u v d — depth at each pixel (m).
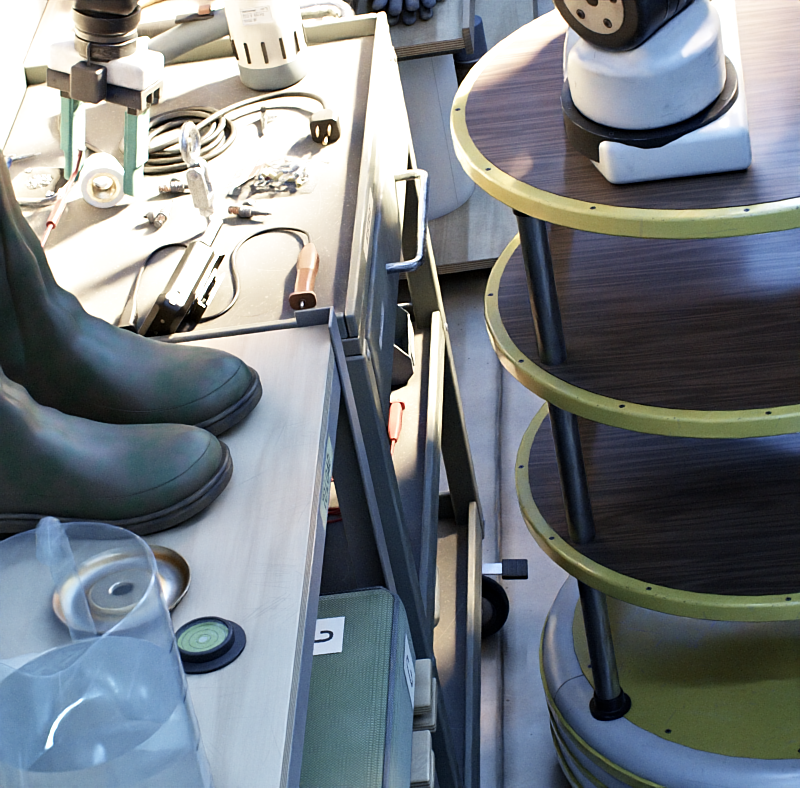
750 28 2.449
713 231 2.138
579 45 2.175
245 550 1.779
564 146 2.296
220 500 1.842
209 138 2.512
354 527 2.166
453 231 3.897
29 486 1.816
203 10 2.598
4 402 1.793
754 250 2.509
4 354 1.921
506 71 2.463
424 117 3.849
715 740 2.570
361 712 1.988
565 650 2.745
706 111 2.185
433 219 3.944
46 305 1.906
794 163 2.187
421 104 3.836
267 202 2.390
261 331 2.138
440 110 3.865
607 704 2.625
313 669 2.048
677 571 2.440
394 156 2.567
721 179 2.185
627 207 2.173
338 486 2.141
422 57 3.680
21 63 2.961
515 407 3.567
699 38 2.154
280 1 2.566
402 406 2.739
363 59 2.646
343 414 2.098
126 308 2.228
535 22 2.557
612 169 2.195
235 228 2.354
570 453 2.444
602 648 2.586
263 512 1.818
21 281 1.888
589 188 2.215
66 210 2.453
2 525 1.828
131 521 1.809
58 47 2.366
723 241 2.537
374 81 2.539
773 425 2.249
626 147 2.180
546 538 2.529
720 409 2.267
